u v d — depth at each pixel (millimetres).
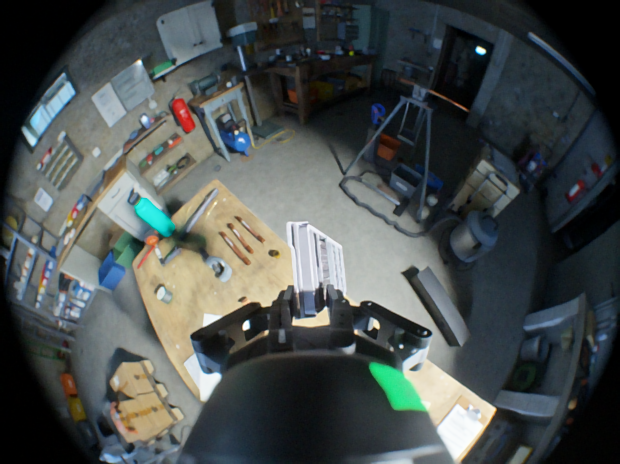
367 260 1418
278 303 126
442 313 1055
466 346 1026
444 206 1534
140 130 1129
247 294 544
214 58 1263
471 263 1264
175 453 595
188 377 411
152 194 1454
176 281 566
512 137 1947
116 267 1291
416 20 1557
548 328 664
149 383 815
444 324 1073
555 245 1288
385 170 1862
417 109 2691
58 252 602
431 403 353
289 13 1256
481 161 1020
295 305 147
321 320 503
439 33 1522
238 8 892
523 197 1706
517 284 1175
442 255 1396
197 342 73
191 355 448
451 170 1884
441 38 1585
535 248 1320
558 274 916
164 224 607
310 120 2409
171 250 626
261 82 1952
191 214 702
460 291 1239
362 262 1413
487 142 2239
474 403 314
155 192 1633
